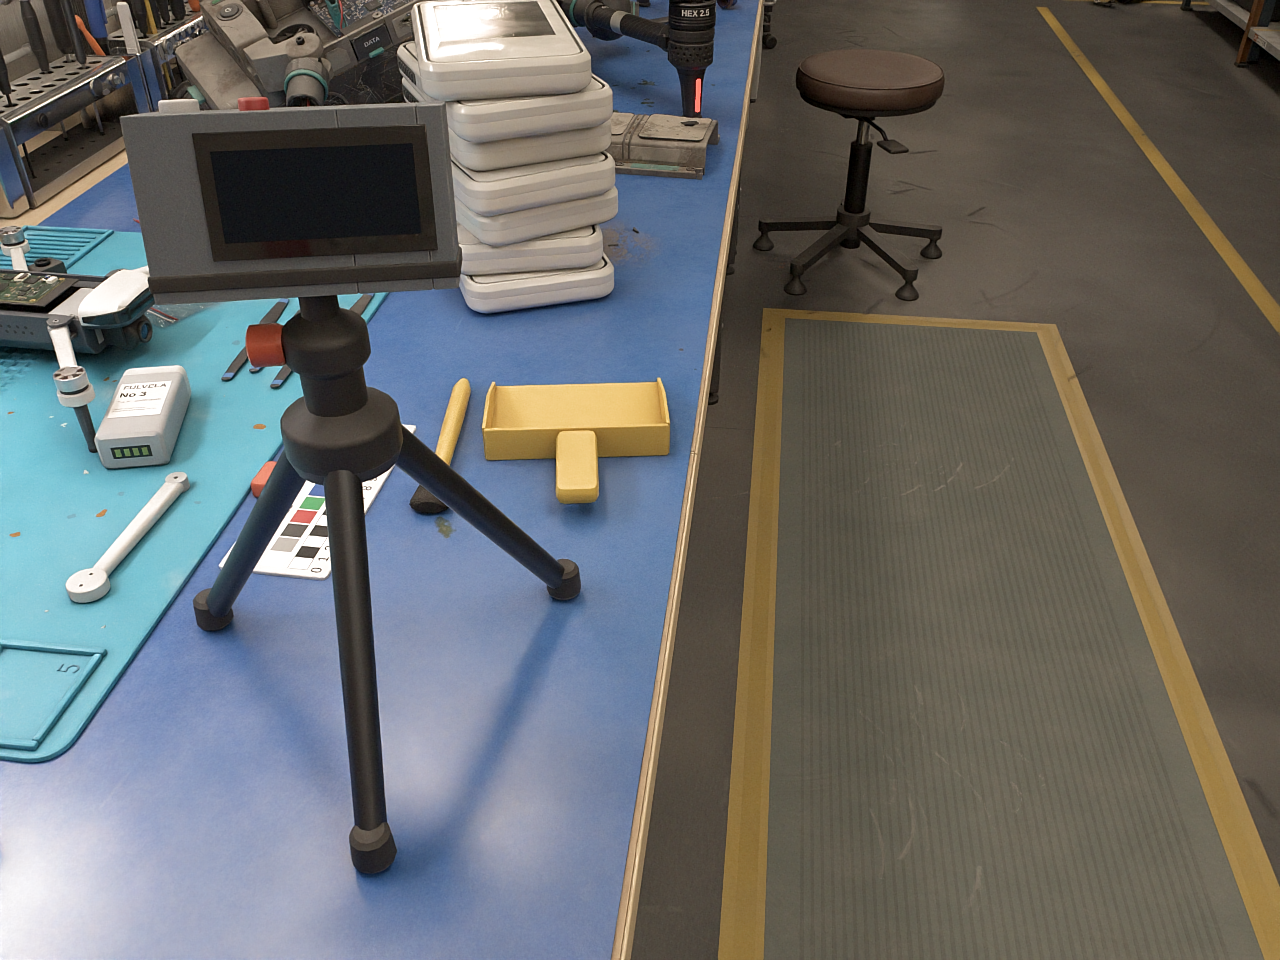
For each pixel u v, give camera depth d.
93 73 1.069
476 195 0.762
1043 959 1.220
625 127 1.092
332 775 0.472
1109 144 3.455
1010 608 1.690
